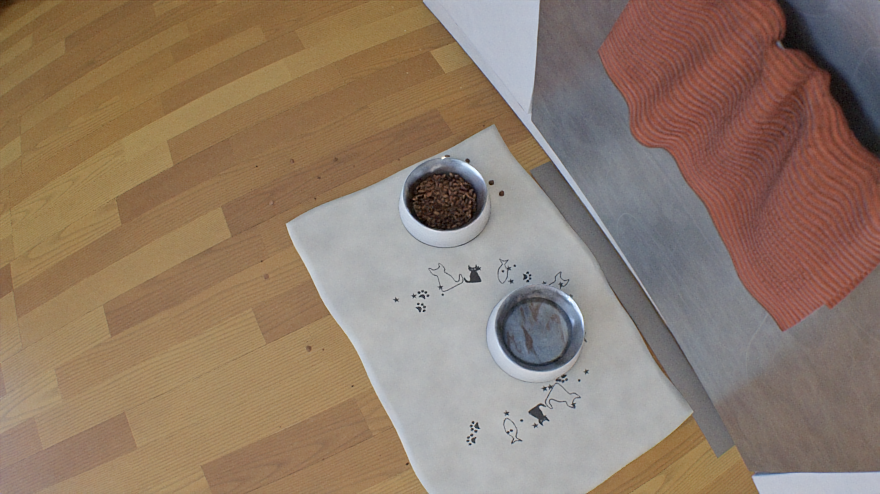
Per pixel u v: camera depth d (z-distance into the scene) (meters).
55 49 1.127
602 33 0.493
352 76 1.042
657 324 0.849
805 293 0.307
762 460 0.561
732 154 0.319
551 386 0.815
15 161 0.996
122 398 0.806
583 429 0.788
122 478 0.753
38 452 0.760
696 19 0.297
